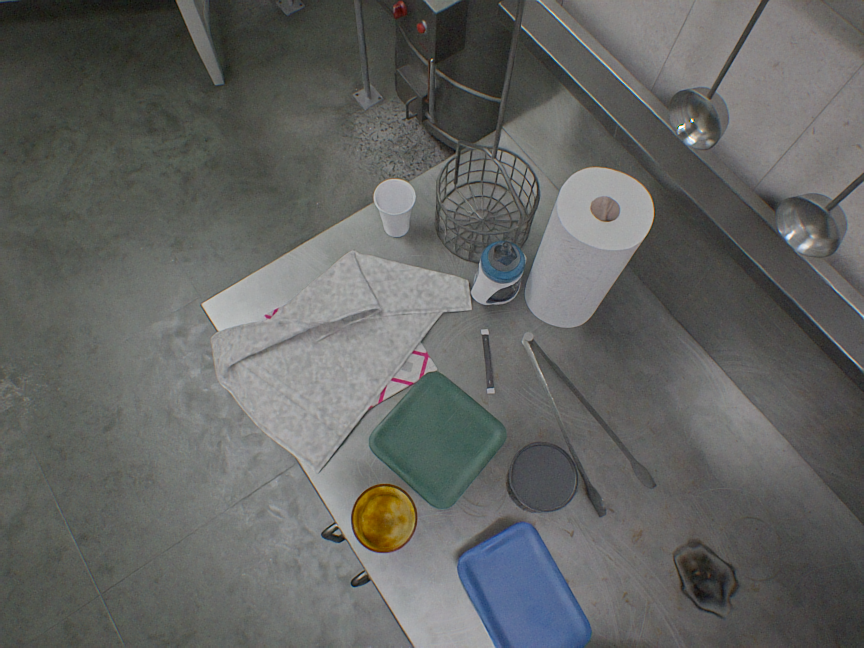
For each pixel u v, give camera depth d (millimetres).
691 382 1043
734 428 1016
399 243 1134
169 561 1641
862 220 726
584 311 1012
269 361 1043
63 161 2094
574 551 944
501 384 1039
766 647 899
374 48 2287
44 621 1586
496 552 864
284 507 1694
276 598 1611
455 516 961
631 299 1098
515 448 1000
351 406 1014
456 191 1175
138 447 1749
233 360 1034
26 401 1794
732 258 804
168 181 2069
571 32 908
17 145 2116
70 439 1755
